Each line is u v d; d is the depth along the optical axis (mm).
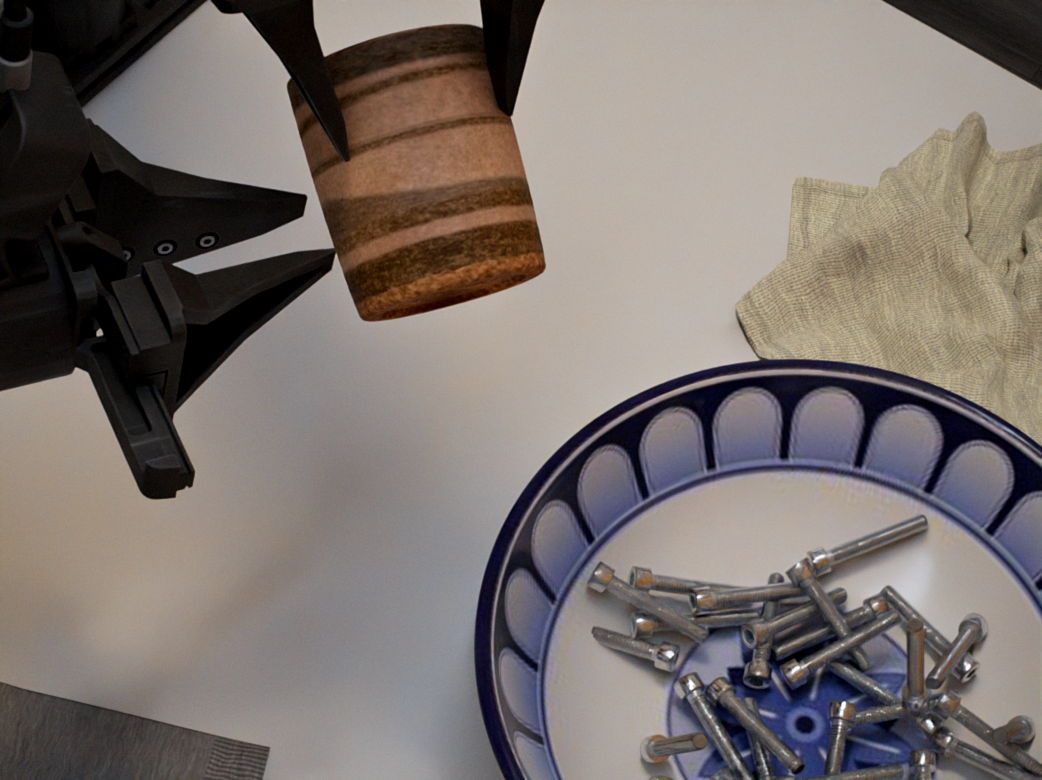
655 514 985
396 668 971
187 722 948
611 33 1200
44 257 686
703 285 1104
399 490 1024
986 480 979
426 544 1008
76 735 938
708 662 969
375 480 1026
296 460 1029
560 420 1052
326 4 1198
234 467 1024
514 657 913
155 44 1173
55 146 625
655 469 980
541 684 928
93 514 1004
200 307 696
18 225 642
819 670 970
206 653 968
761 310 1082
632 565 979
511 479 1032
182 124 1142
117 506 1008
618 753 936
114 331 687
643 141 1156
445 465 1033
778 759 918
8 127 622
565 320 1086
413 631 982
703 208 1133
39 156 622
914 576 994
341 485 1023
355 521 1013
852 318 1091
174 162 1127
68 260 684
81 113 637
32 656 961
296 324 1073
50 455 1021
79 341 694
